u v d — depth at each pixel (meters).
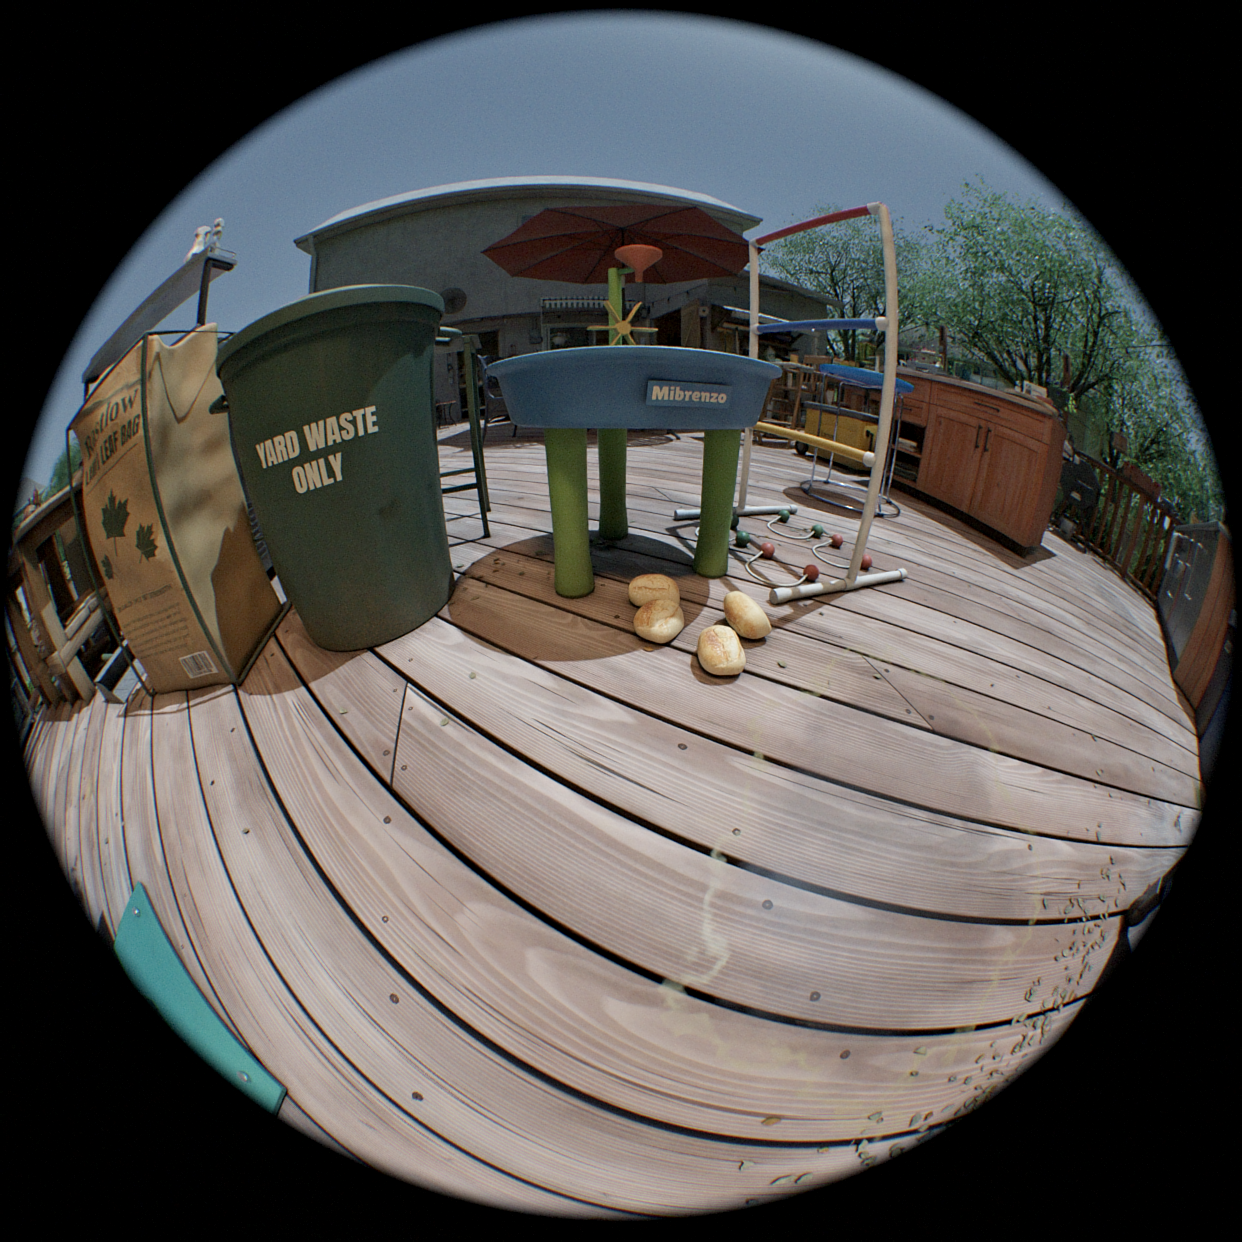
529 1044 0.175
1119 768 0.227
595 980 0.244
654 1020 0.205
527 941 0.277
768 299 4.441
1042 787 0.311
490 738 0.527
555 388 0.524
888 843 0.336
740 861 0.358
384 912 0.274
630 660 0.651
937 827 0.334
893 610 0.776
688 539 1.101
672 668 0.633
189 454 0.387
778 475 1.911
